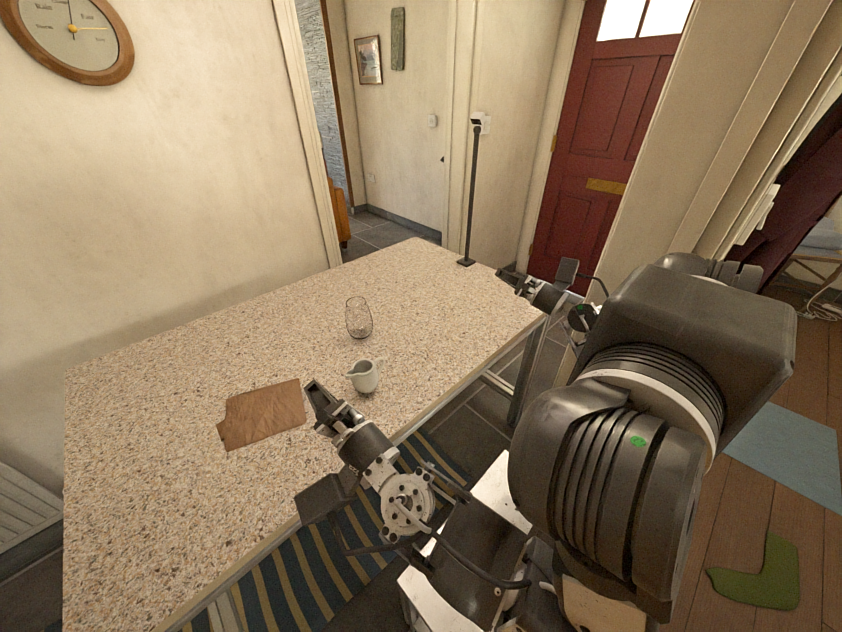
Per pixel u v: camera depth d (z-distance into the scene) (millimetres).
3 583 1073
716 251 501
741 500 1257
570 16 1787
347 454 356
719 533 1166
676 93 442
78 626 436
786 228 1124
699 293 262
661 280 279
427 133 2912
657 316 241
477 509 317
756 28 371
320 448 647
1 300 817
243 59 938
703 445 173
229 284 1191
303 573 1077
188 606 463
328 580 1061
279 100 1045
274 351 886
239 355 874
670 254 380
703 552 1120
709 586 1044
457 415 1595
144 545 513
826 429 1503
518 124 1968
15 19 645
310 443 656
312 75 3464
